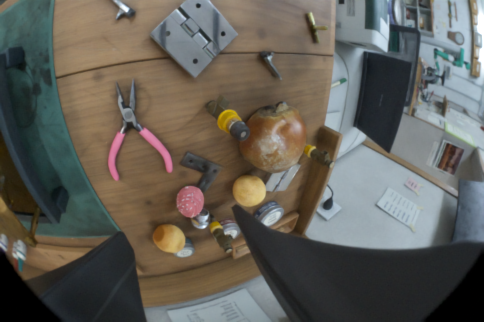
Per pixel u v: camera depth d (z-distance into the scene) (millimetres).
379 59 561
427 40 1644
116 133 167
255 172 291
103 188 172
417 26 2597
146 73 166
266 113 230
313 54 271
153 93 177
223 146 242
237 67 214
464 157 688
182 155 216
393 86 508
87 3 107
